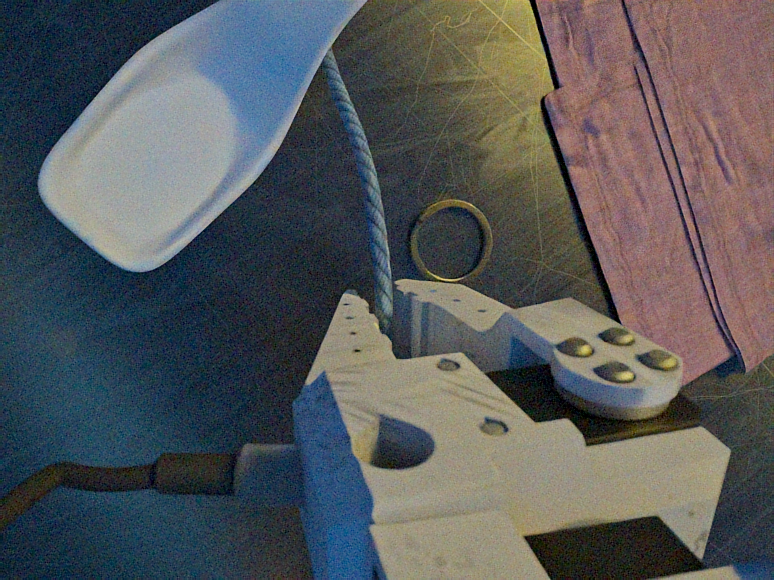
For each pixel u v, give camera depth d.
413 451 0.104
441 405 0.107
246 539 0.238
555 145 0.248
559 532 0.088
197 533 0.233
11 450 0.211
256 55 0.196
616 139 0.252
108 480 0.114
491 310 0.159
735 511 0.301
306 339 0.233
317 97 0.221
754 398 0.294
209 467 0.115
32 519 0.216
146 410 0.221
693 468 0.101
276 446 0.117
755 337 0.279
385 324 0.173
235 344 0.226
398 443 0.105
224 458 0.116
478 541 0.081
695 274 0.272
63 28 0.197
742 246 0.274
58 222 0.205
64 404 0.214
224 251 0.220
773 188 0.273
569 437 0.099
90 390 0.215
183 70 0.202
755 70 0.262
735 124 0.263
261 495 0.113
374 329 0.152
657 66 0.250
